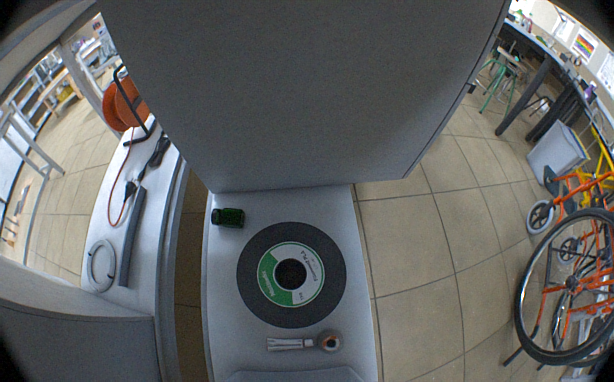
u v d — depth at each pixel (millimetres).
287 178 433
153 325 290
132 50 131
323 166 405
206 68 188
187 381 333
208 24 141
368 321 332
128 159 525
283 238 353
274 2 134
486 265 533
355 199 672
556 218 607
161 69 169
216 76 201
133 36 117
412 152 384
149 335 258
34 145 366
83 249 492
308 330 325
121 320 200
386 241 599
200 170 368
